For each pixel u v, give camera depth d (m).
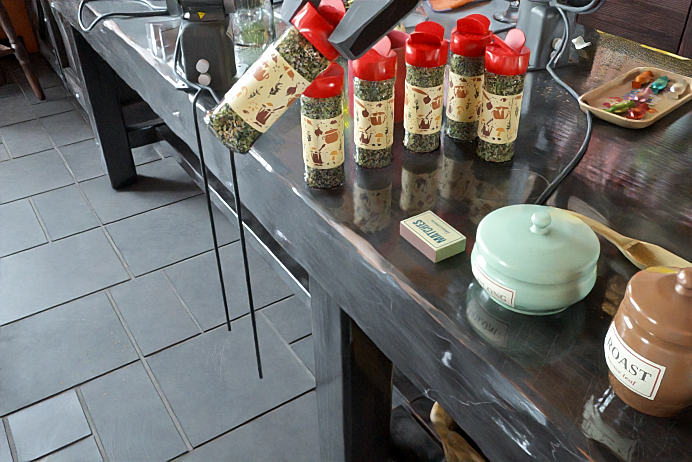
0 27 3.060
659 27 1.938
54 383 1.447
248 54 1.035
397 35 0.826
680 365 0.409
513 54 0.666
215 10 0.881
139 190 2.116
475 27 0.714
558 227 0.534
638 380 0.428
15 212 2.018
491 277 0.523
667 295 0.416
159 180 2.167
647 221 0.640
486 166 0.733
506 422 0.499
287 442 1.312
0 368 1.486
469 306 0.542
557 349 0.501
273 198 0.763
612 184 0.698
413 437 1.115
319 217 0.669
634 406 0.451
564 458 0.454
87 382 1.452
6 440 1.324
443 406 0.578
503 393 0.484
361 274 0.624
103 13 1.224
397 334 0.609
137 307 1.650
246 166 0.805
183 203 2.048
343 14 0.496
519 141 0.782
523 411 0.472
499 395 0.489
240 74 0.955
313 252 0.715
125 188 2.128
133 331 1.579
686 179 0.705
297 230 0.737
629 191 0.686
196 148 0.962
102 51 1.292
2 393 1.425
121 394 1.419
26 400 1.409
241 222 0.854
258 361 1.004
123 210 2.020
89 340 1.556
